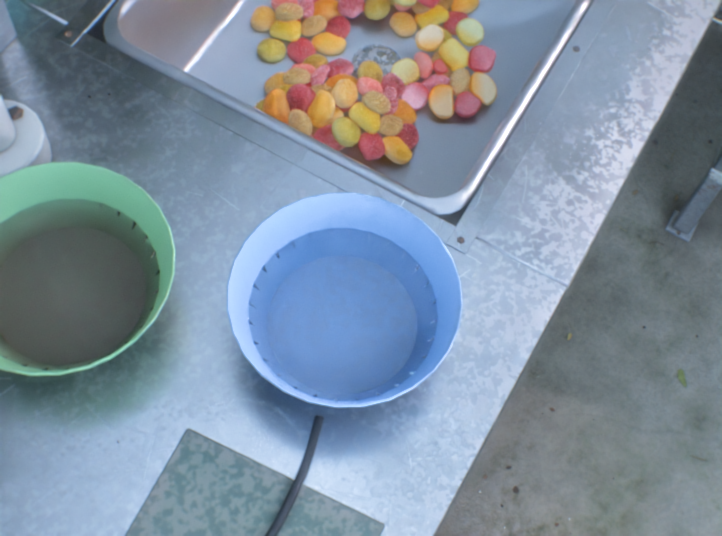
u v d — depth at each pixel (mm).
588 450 1612
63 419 678
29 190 699
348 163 776
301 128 904
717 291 1744
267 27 994
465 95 964
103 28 831
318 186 765
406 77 965
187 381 695
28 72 789
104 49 802
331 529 657
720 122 1891
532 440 1612
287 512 654
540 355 1673
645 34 847
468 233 757
